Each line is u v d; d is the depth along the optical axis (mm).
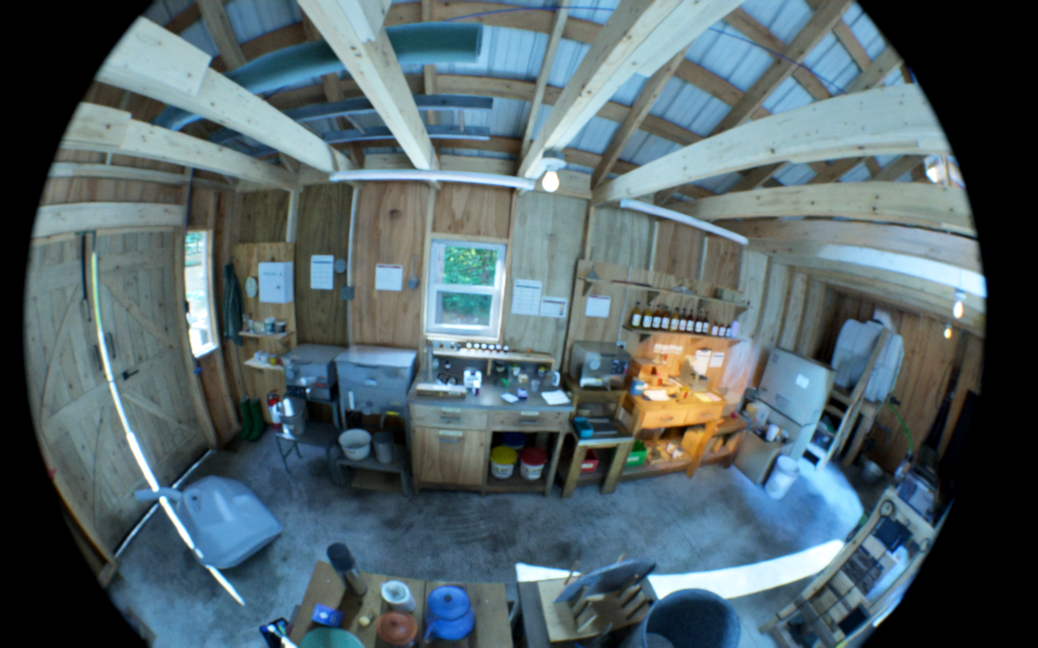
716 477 2205
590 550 1560
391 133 1258
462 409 1813
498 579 1325
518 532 1723
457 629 507
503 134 1796
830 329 2887
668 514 1831
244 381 2201
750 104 969
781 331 2735
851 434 1841
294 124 913
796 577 803
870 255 897
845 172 966
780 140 492
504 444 2315
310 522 1433
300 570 1044
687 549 1443
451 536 1628
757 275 2547
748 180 1652
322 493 1731
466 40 568
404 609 576
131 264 794
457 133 1282
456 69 1249
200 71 272
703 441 2179
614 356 2037
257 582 814
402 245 2166
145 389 967
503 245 2229
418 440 1845
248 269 1938
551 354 2511
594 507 1981
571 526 1789
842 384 2141
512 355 2290
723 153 761
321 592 561
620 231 2298
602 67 468
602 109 1447
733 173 1740
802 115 374
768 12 385
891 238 514
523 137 1698
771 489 1747
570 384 2217
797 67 583
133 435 763
